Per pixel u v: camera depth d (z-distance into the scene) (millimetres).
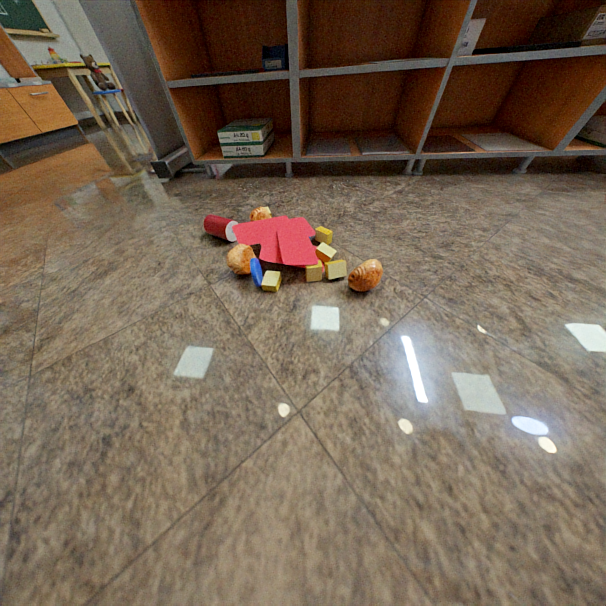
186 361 403
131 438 322
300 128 867
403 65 684
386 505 258
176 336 442
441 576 221
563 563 222
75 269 621
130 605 220
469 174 918
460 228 647
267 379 371
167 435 322
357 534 244
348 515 255
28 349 442
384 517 252
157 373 390
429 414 320
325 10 901
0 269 643
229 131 902
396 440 301
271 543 243
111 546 249
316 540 243
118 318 484
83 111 2501
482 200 756
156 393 365
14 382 394
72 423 341
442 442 297
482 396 333
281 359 394
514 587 214
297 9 624
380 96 1088
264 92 1133
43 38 2116
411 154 872
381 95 1085
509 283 487
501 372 355
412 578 221
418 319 435
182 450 308
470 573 221
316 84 1083
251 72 787
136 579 232
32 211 925
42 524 265
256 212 649
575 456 279
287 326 443
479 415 316
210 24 971
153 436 322
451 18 665
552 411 314
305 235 594
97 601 223
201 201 892
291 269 564
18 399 372
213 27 977
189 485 282
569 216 656
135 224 788
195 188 995
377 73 1026
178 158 1119
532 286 477
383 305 465
